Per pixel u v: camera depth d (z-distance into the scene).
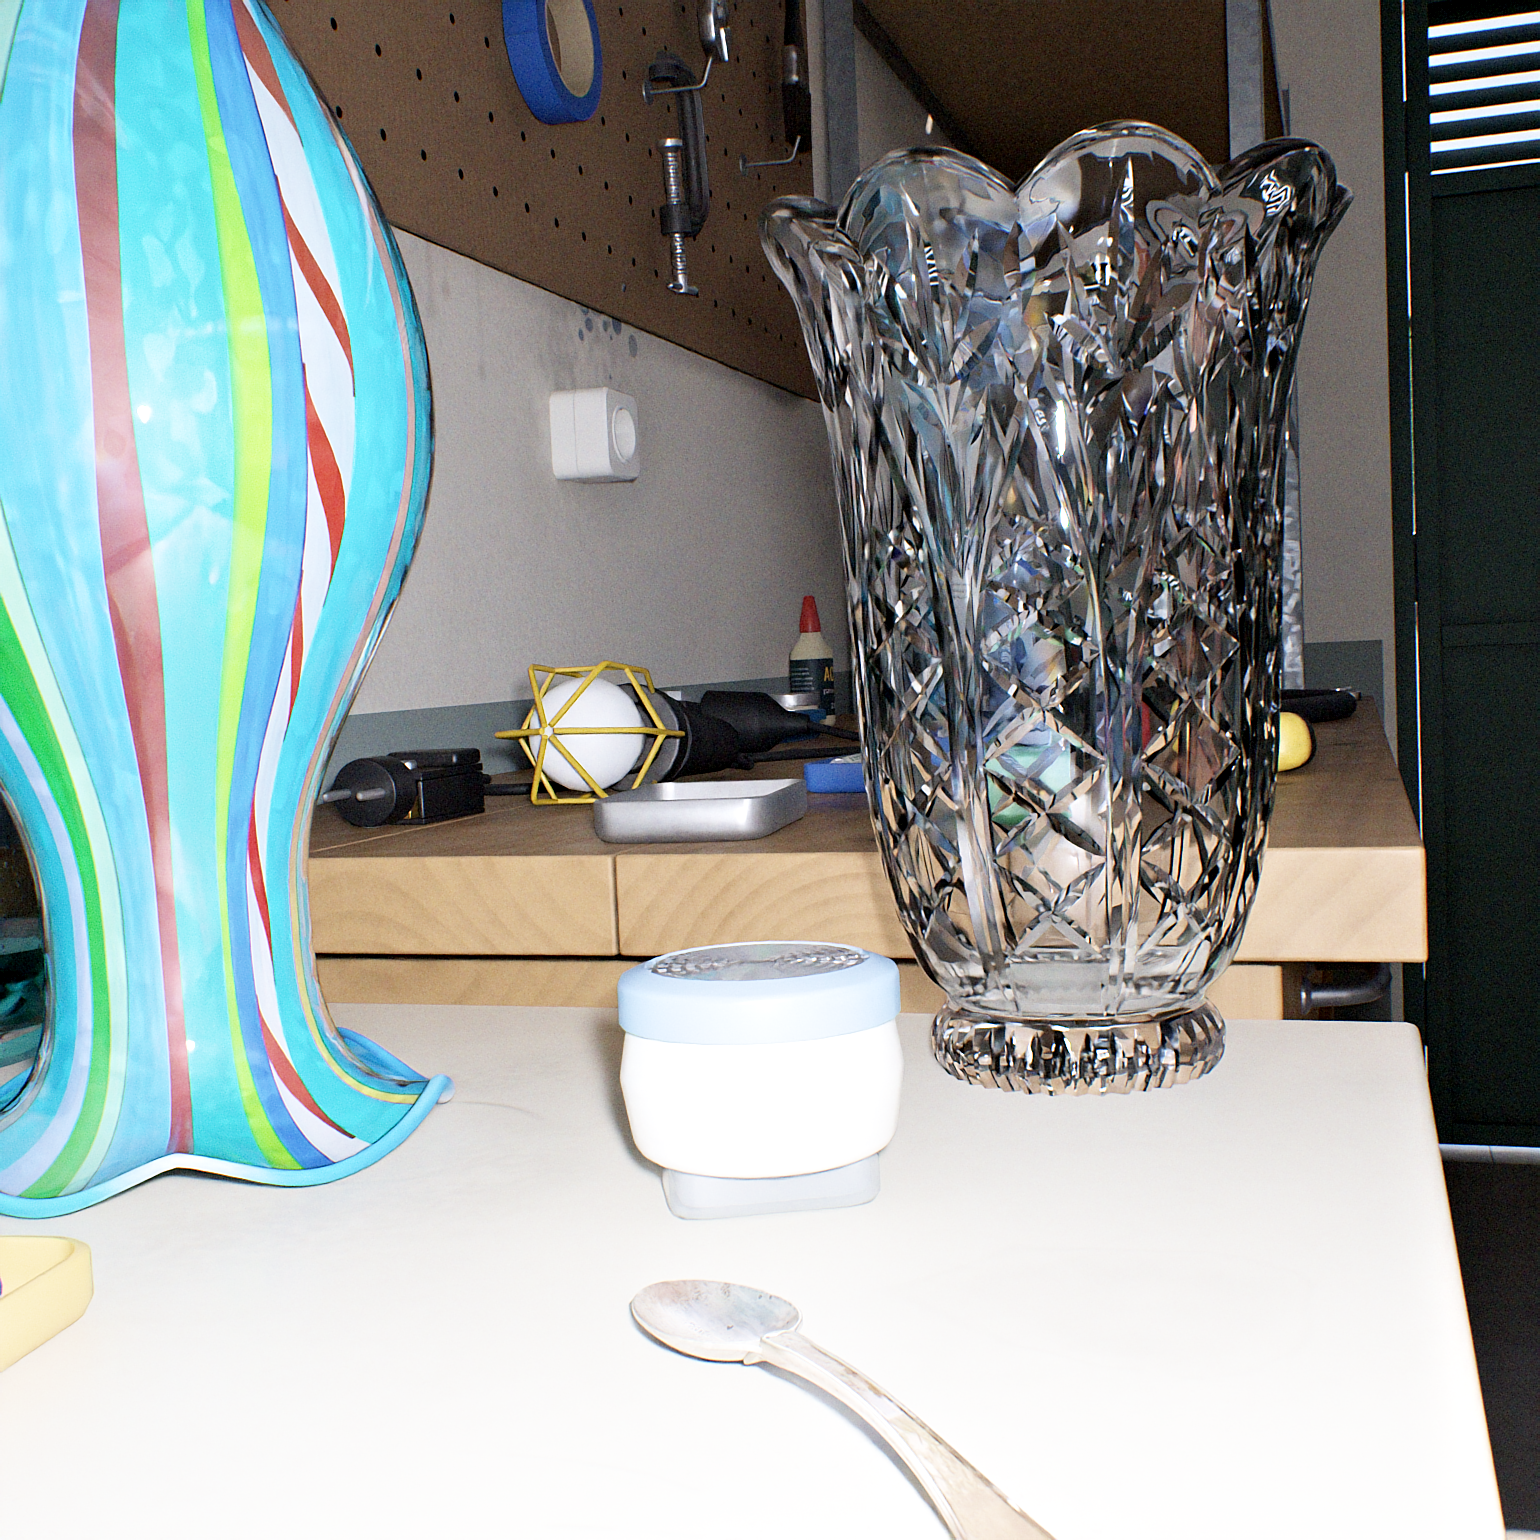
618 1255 0.378
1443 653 3.256
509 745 1.286
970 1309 0.338
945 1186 0.415
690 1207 0.408
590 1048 0.581
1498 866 3.255
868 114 2.316
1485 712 3.242
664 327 1.529
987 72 2.555
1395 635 3.241
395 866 0.726
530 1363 0.322
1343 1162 0.419
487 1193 0.427
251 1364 0.327
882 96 2.390
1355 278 3.083
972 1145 0.448
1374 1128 0.447
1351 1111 0.463
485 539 1.259
